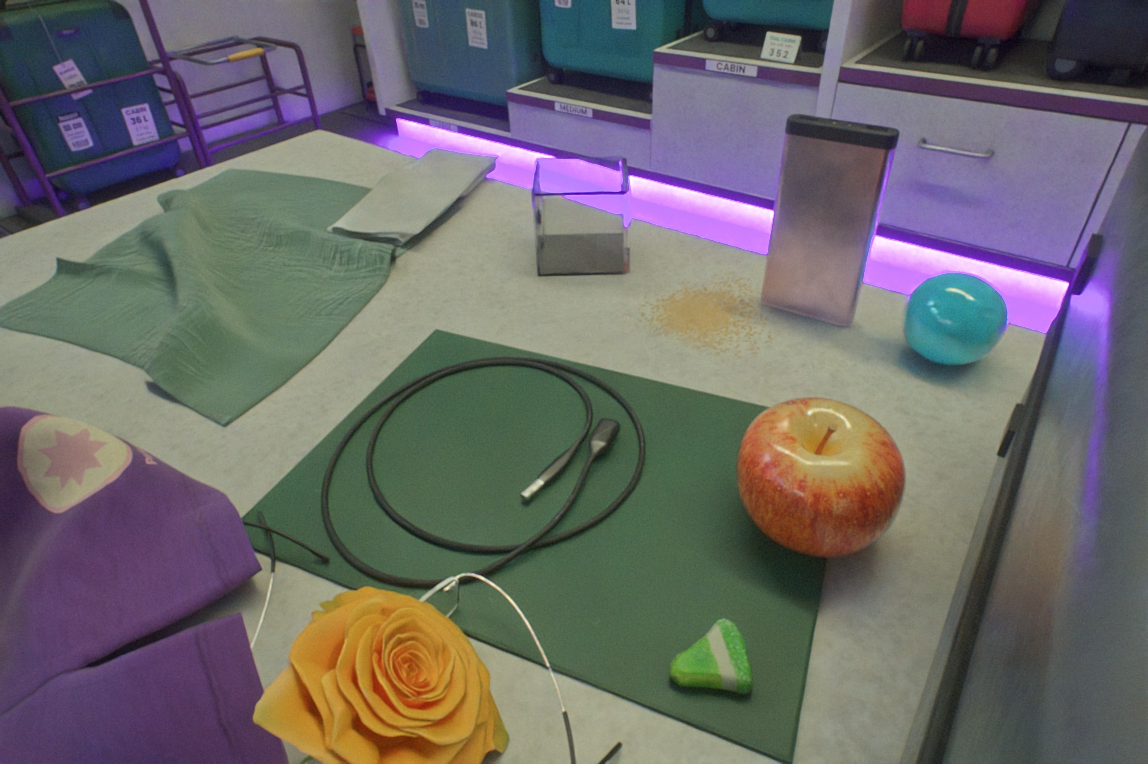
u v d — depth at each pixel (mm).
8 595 331
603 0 1829
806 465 317
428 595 310
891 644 317
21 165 2074
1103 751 83
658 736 287
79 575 319
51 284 607
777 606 332
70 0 1884
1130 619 96
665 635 321
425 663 265
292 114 2719
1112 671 91
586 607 334
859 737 285
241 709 279
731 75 1639
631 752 282
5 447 335
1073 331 243
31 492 349
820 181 473
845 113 1524
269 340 525
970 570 273
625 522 375
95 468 348
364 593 284
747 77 1619
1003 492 242
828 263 501
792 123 463
